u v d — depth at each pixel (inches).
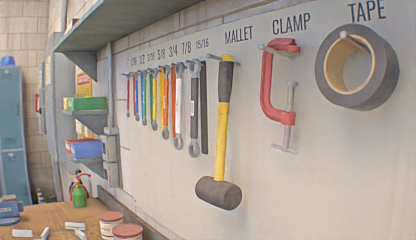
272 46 21.64
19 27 128.52
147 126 43.24
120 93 52.98
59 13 108.12
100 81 62.59
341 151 19.56
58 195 110.33
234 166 28.62
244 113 27.17
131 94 47.40
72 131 82.88
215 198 24.94
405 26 15.25
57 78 79.81
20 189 116.82
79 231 46.08
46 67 90.31
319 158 21.05
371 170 17.73
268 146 25.05
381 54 14.14
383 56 14.04
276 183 24.48
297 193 22.75
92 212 57.65
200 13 32.60
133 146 47.93
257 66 25.55
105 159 54.49
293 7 22.00
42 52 136.26
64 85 81.06
